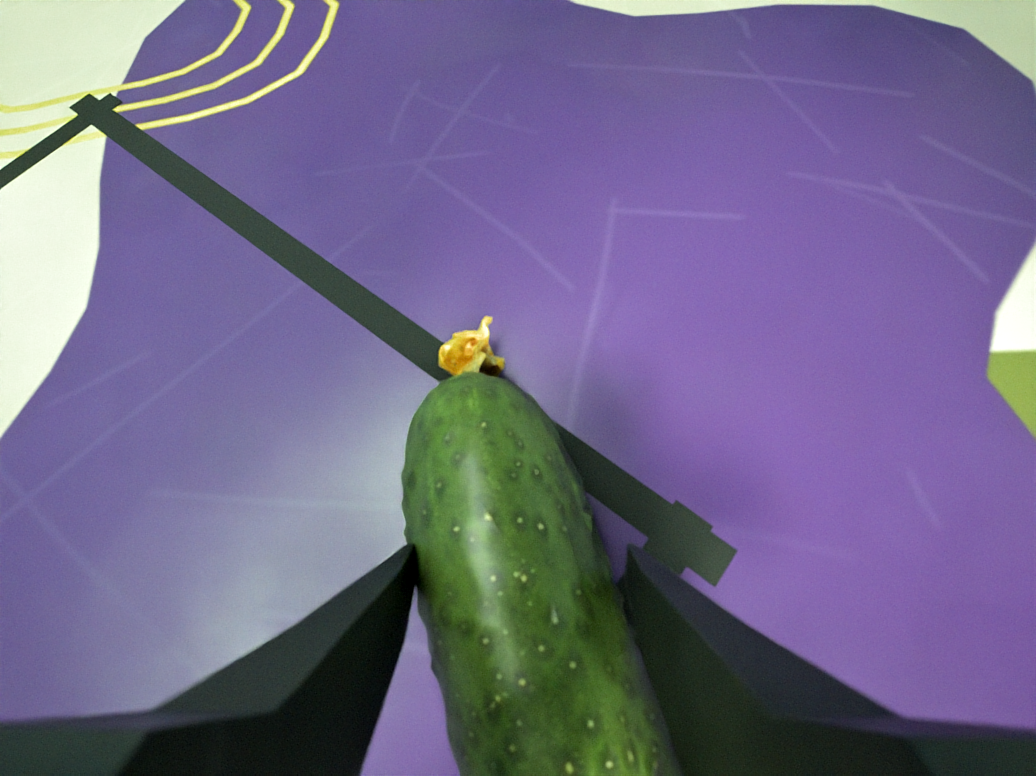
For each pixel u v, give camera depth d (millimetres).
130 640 149
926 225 180
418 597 120
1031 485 143
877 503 145
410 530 122
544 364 172
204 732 52
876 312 169
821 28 226
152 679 144
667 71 224
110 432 177
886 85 209
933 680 127
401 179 213
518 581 102
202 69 255
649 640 102
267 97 242
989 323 164
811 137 201
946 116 199
